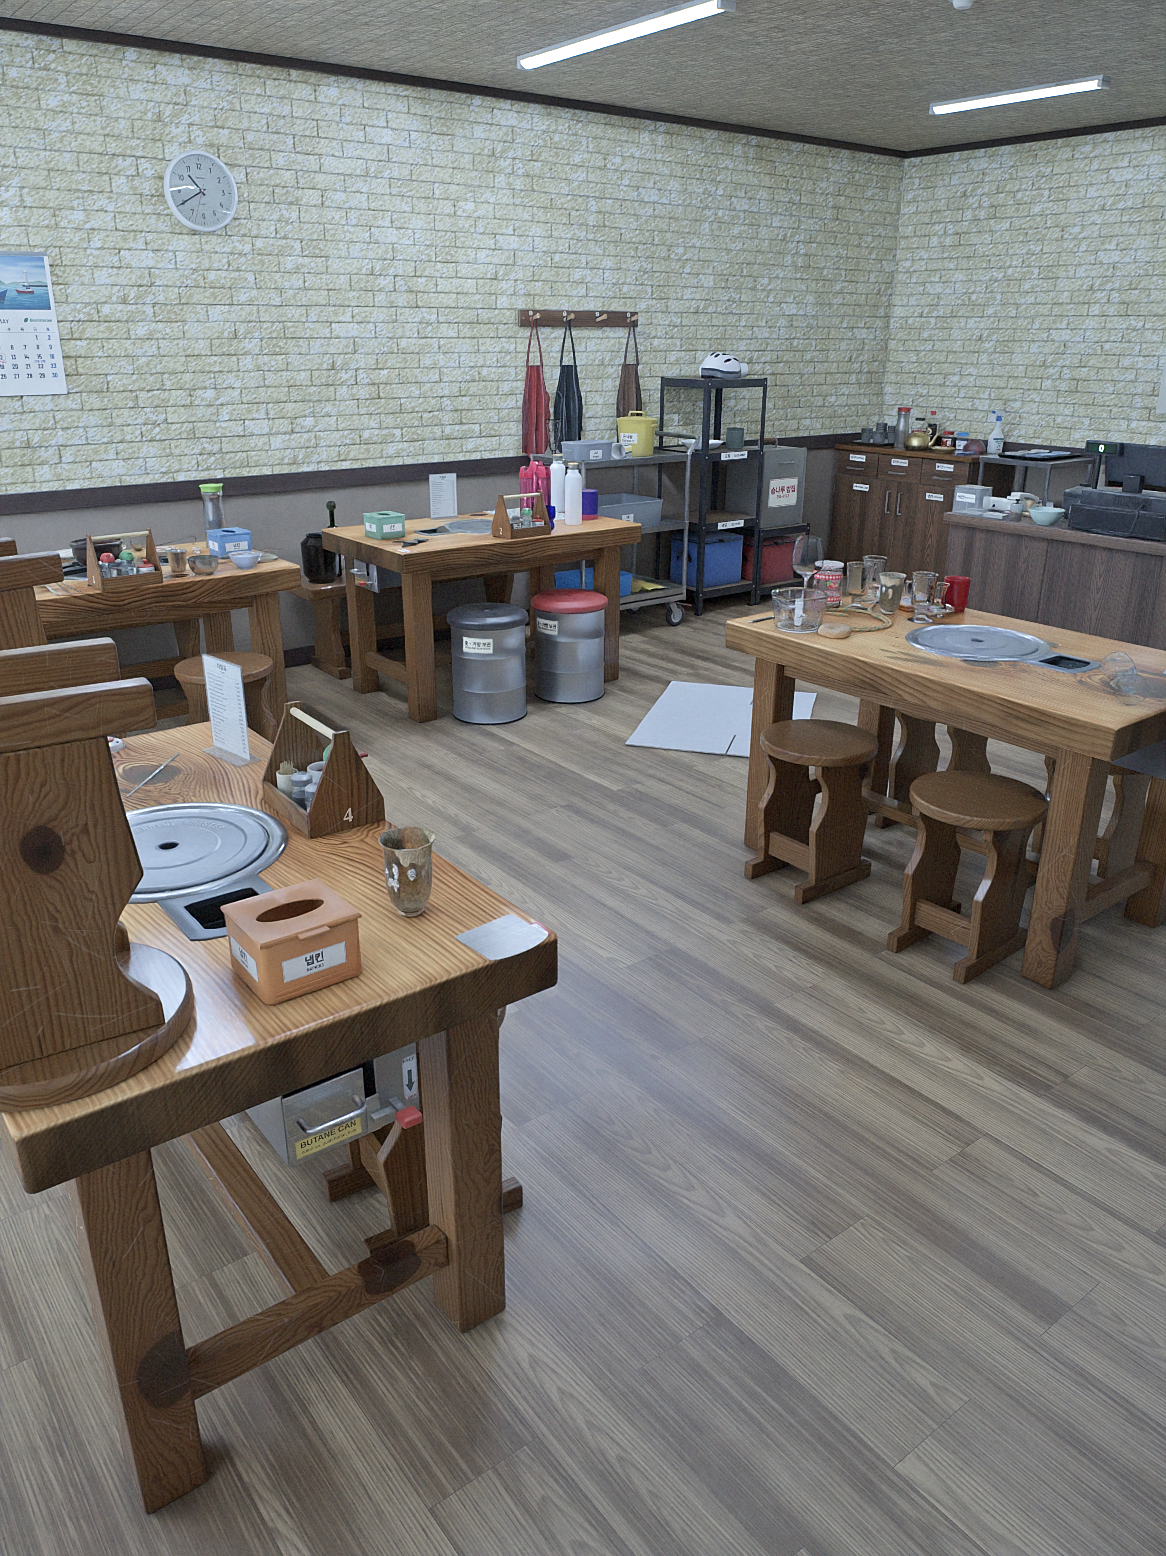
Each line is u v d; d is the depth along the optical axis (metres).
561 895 3.233
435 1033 1.489
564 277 5.735
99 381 4.561
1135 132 5.865
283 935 1.382
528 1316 1.843
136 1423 1.462
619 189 5.779
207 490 4.299
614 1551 1.481
